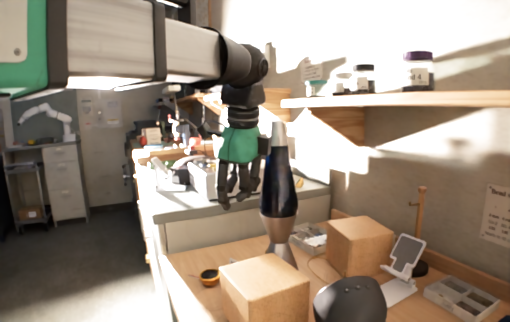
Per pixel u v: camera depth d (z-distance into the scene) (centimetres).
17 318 153.6
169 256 82.6
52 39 17.7
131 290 195.1
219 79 38.3
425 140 71.6
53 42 17.8
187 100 250.1
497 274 55.7
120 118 343.5
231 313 52.6
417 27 68.3
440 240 69.8
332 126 85.9
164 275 72.8
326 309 40.5
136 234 293.5
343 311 38.9
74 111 327.4
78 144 320.7
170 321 99.4
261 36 146.5
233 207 92.0
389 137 82.6
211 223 90.3
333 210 104.7
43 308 167.1
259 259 58.0
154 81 27.7
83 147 339.8
